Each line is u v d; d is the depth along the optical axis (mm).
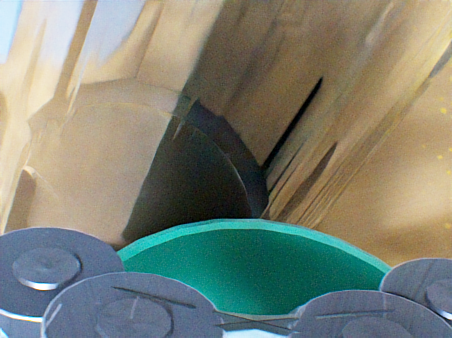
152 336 100
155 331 101
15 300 105
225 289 212
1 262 110
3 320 104
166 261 194
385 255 315
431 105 351
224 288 211
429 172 336
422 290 113
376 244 316
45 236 115
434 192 333
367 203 323
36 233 115
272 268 205
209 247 196
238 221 192
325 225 314
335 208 319
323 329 104
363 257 196
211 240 194
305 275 205
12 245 113
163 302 106
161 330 101
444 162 340
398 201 327
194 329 102
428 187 333
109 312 103
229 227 191
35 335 104
